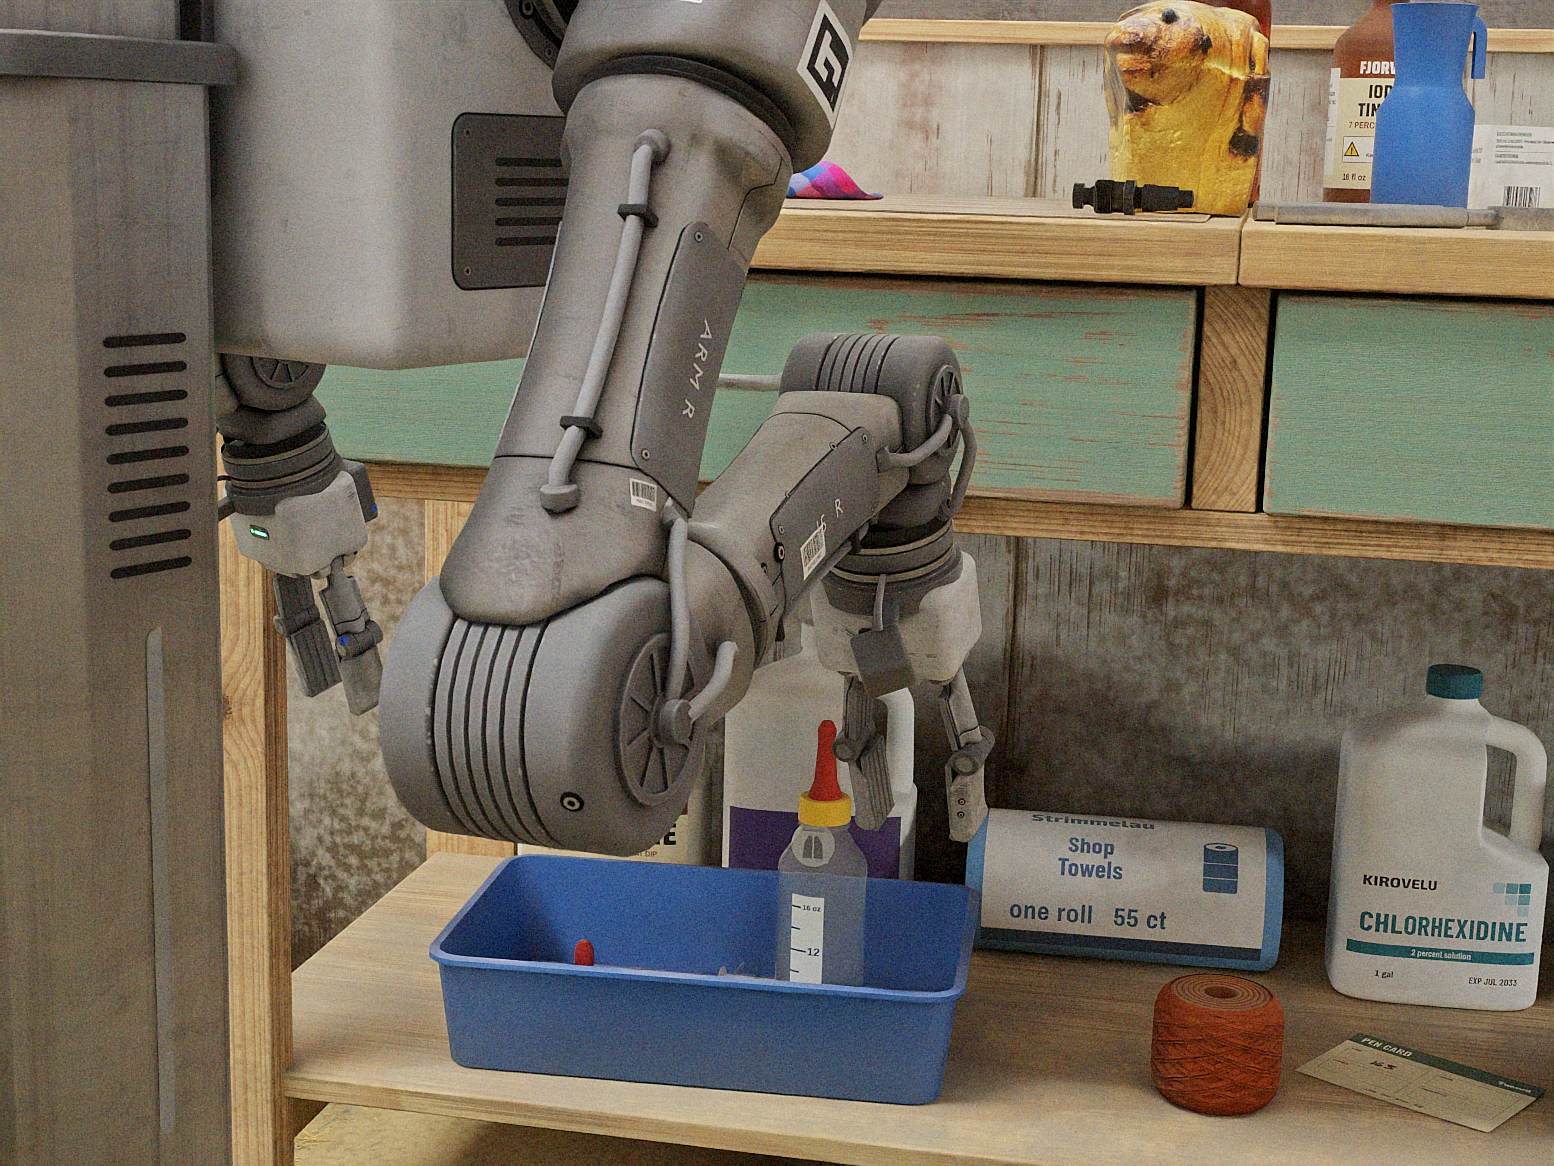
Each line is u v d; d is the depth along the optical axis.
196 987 0.914
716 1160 1.988
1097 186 1.420
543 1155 1.988
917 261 1.361
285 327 0.896
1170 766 2.018
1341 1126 1.578
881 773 1.144
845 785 1.885
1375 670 1.964
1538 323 1.304
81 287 0.820
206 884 0.910
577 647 0.737
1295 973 1.873
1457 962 1.792
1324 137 1.888
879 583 1.035
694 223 0.803
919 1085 1.586
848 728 1.123
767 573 0.889
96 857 0.861
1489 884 1.776
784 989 1.572
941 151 1.958
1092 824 1.873
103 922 0.868
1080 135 1.930
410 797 0.770
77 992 0.870
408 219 0.865
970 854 1.863
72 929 0.864
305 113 0.872
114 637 0.854
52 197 0.809
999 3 1.948
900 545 1.051
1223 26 1.472
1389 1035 1.746
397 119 0.855
